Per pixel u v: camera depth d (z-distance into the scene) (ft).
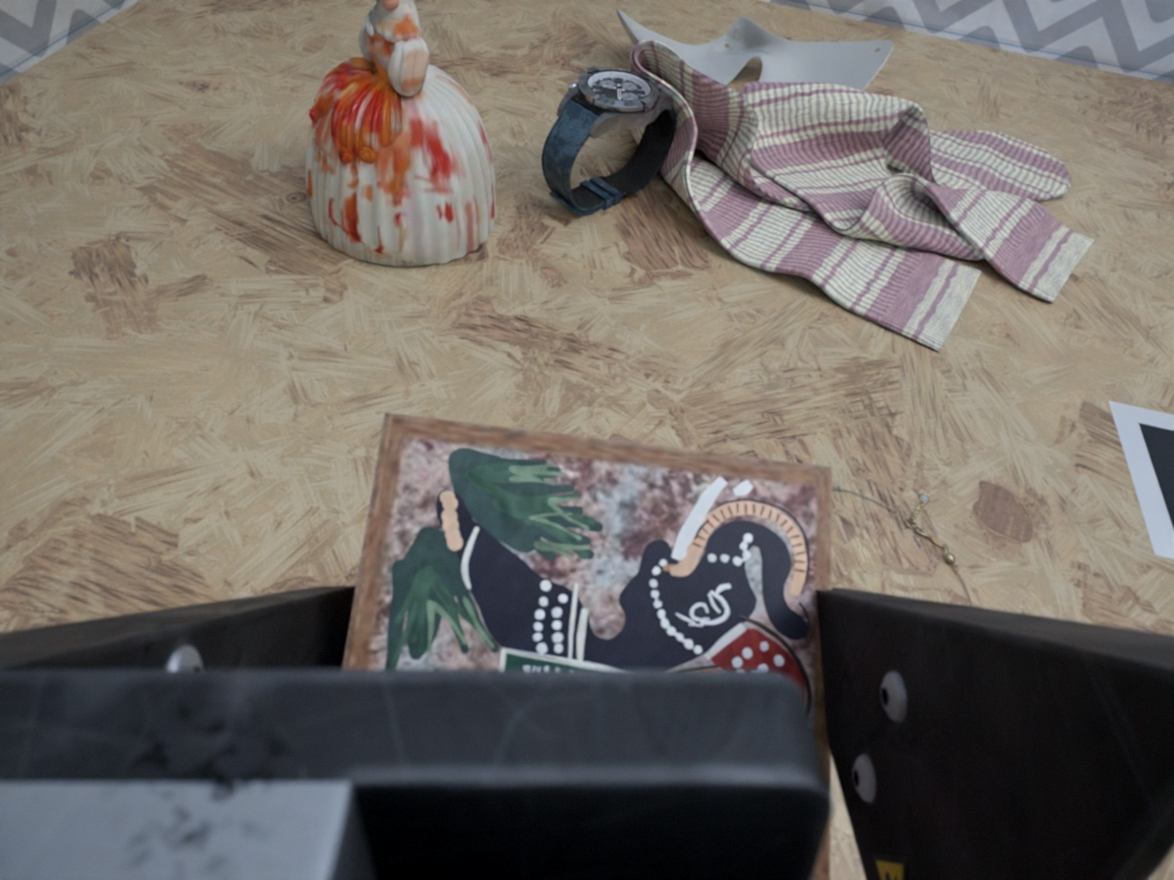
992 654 0.265
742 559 0.457
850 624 0.401
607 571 0.446
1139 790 0.196
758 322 1.408
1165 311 1.555
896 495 1.183
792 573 0.459
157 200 1.458
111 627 0.265
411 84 1.248
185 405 1.156
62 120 1.594
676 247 1.527
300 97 1.744
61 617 0.933
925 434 1.271
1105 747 0.208
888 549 1.117
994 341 1.441
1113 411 1.350
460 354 1.281
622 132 1.787
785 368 1.338
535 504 0.451
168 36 1.860
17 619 0.926
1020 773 0.248
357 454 1.130
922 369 1.371
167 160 1.542
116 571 0.977
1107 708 0.208
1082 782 0.218
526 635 0.431
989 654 0.267
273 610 0.348
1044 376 1.392
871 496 1.176
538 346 1.311
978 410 1.319
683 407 1.255
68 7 1.768
